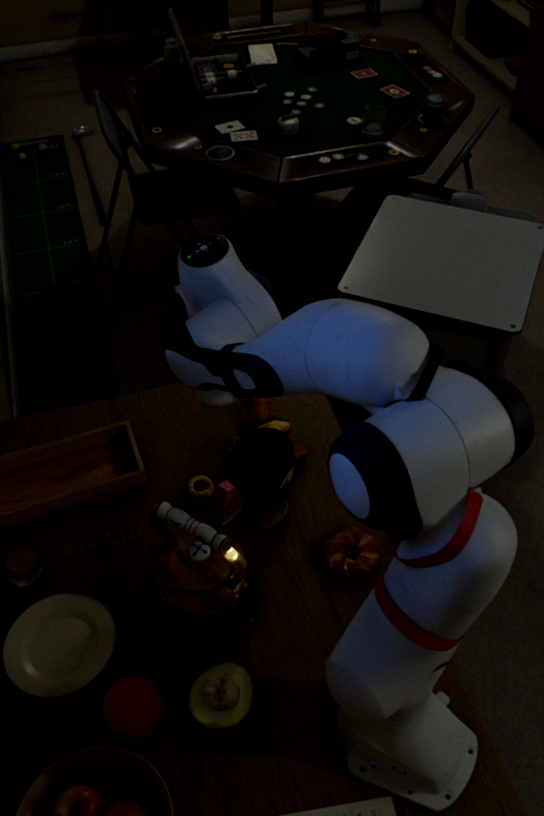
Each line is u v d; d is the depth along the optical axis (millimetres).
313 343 775
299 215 3051
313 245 3135
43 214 3519
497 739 1898
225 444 1591
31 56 4747
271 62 2879
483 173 3760
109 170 3800
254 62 2828
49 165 3825
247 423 1632
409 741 1078
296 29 3091
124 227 3456
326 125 2545
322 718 1203
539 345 2895
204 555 1221
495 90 4395
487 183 3696
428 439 679
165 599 1237
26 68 4650
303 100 2672
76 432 1617
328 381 767
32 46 4705
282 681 1244
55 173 3771
